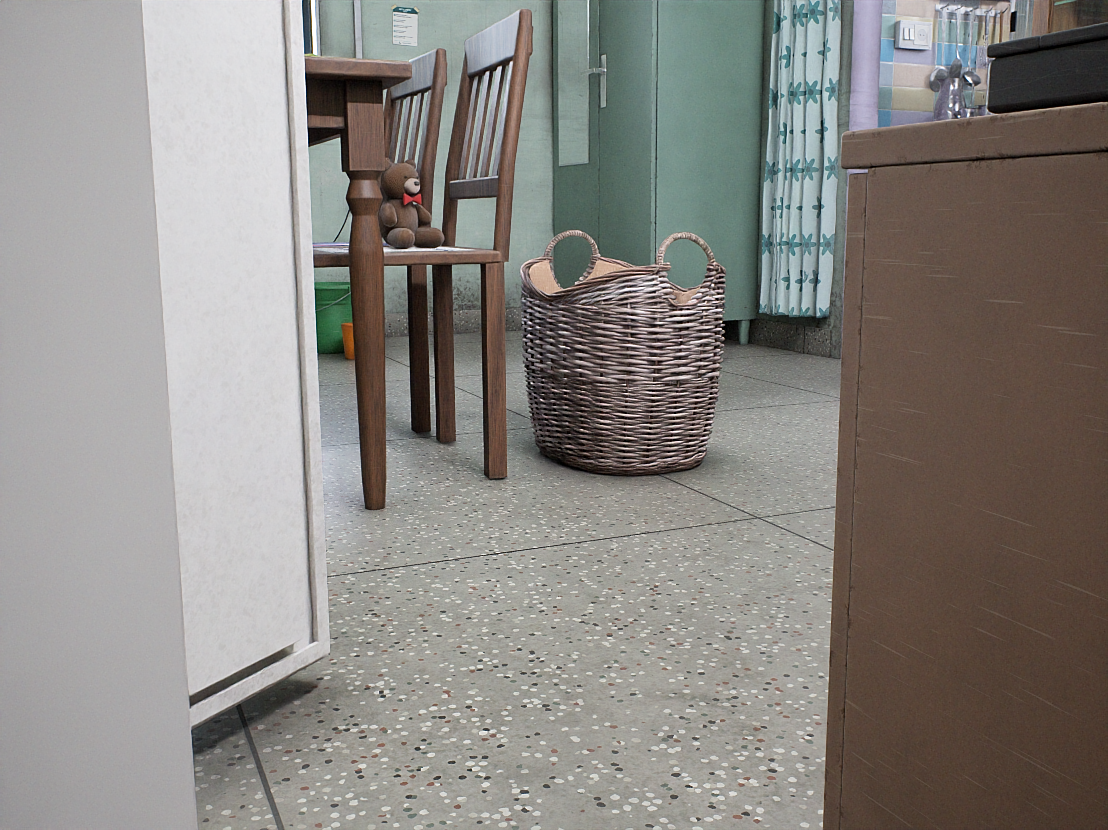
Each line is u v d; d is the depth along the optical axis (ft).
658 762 3.320
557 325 7.047
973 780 1.921
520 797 3.124
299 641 3.706
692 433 6.996
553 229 16.033
